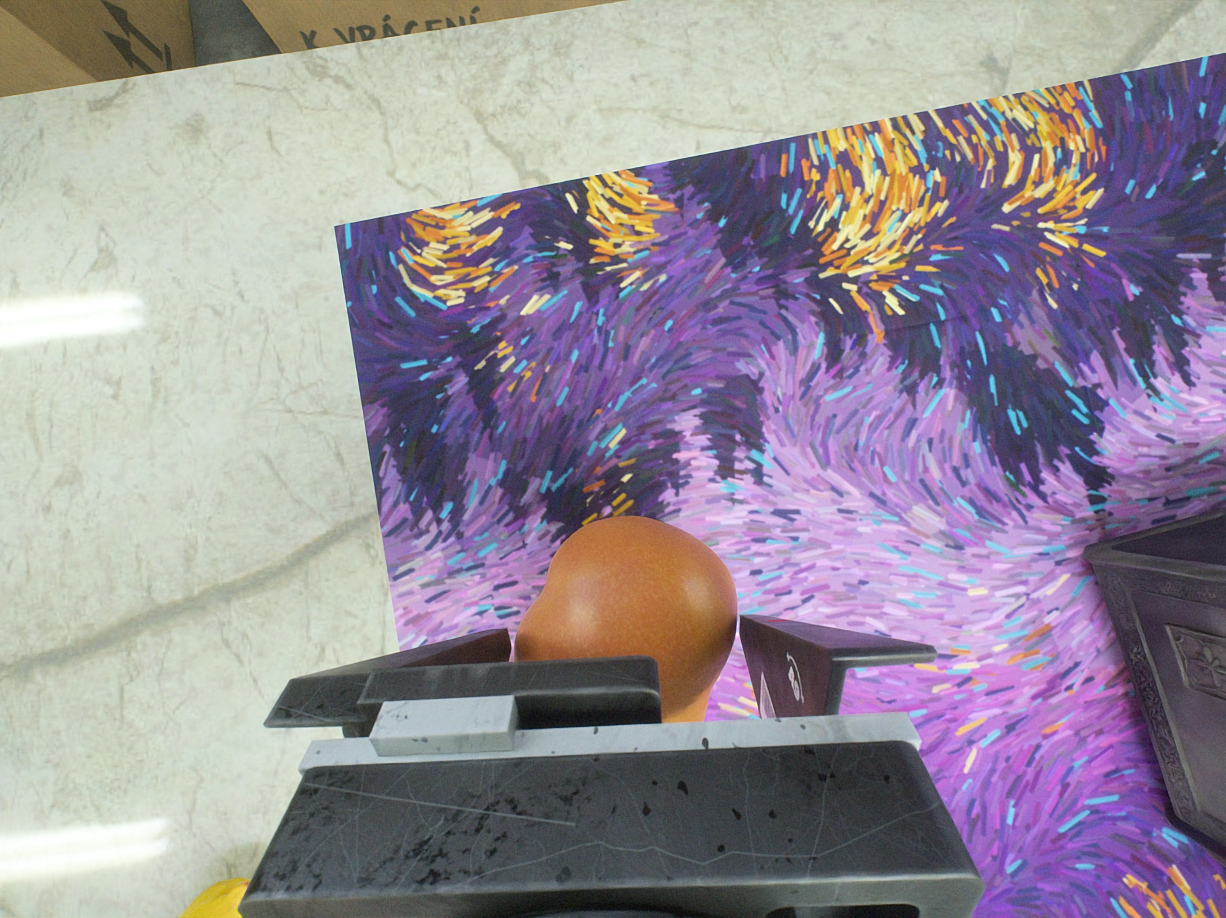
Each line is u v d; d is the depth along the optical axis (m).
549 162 0.299
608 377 0.291
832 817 0.075
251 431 0.295
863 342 0.288
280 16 0.485
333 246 0.300
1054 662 0.275
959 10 0.297
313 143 0.304
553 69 0.302
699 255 0.293
